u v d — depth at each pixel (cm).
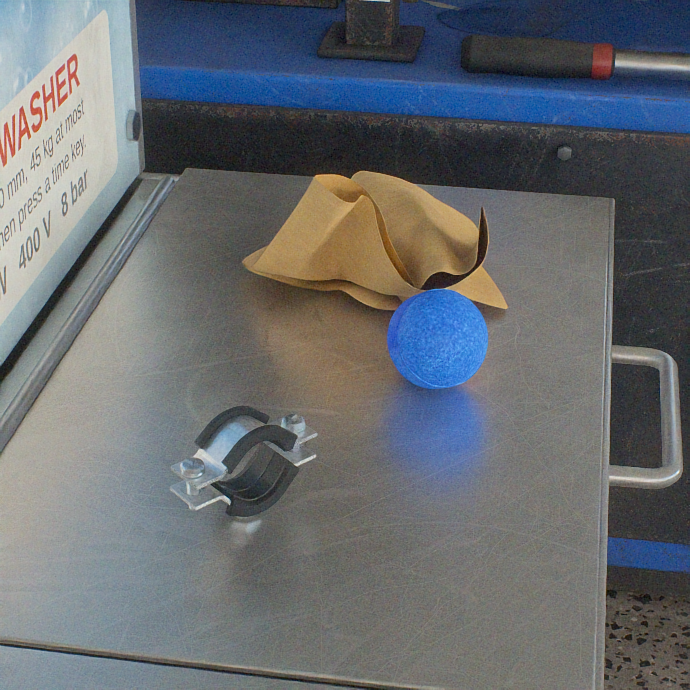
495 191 99.3
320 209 82.1
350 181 84.0
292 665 59.3
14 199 79.1
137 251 91.3
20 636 60.7
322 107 120.0
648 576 138.9
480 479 70.5
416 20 131.4
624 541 135.6
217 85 120.5
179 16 132.1
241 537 66.6
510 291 87.0
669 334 124.0
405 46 122.8
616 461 130.8
